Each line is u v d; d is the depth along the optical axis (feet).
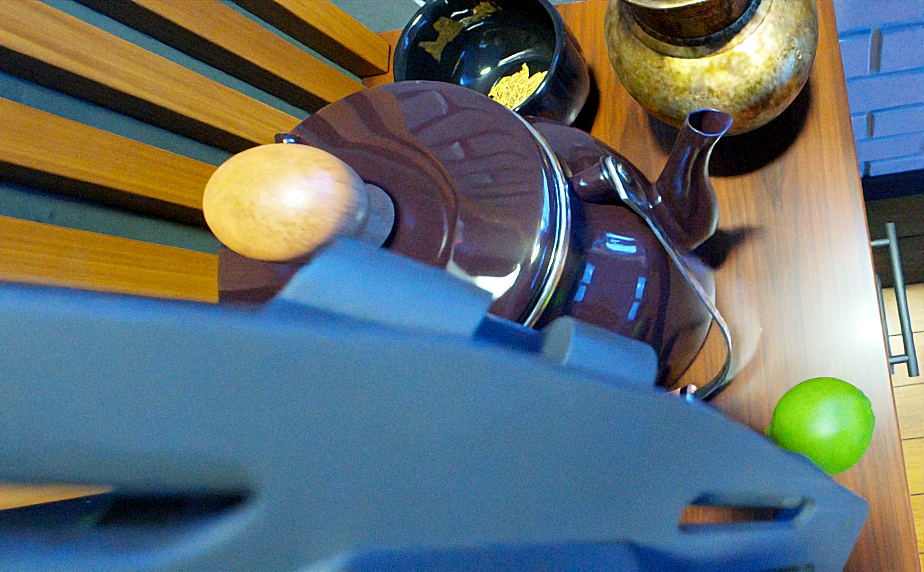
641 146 1.063
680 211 0.716
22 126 0.602
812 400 0.751
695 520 0.894
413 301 0.191
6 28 0.600
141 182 0.699
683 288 0.775
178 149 0.798
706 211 0.746
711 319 0.961
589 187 0.599
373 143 0.519
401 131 0.524
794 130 1.052
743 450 0.199
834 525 0.282
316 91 0.964
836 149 1.038
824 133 1.047
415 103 0.542
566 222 0.545
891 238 1.339
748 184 1.031
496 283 0.494
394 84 0.558
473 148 0.522
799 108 1.063
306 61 0.952
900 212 2.935
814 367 0.942
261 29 0.881
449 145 0.520
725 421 0.185
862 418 0.761
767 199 1.021
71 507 0.591
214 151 0.846
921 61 1.702
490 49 1.056
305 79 0.946
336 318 0.166
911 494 2.595
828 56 1.087
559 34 0.908
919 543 2.543
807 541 0.262
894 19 1.478
